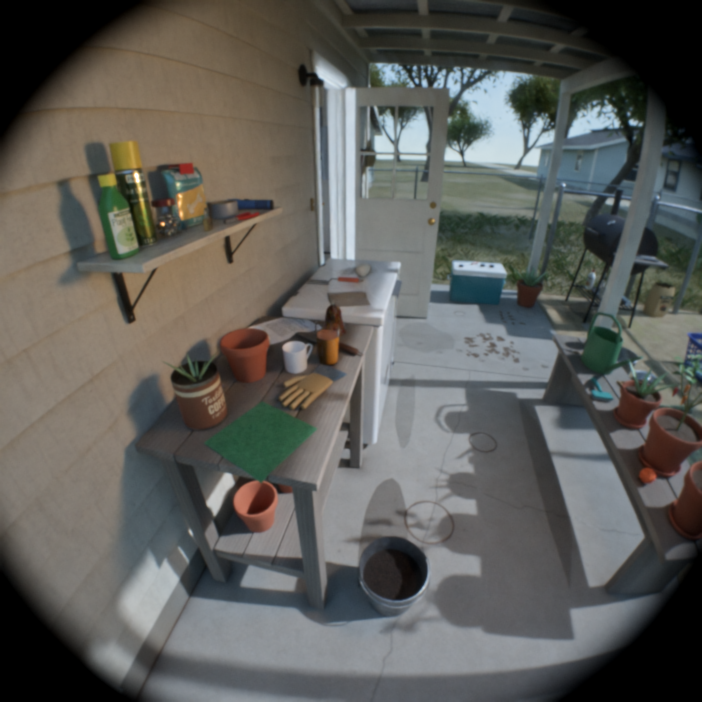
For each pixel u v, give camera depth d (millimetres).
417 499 1740
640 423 1481
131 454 977
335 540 1554
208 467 906
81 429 803
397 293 1894
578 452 1976
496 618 1240
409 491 1782
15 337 621
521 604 1278
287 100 1731
